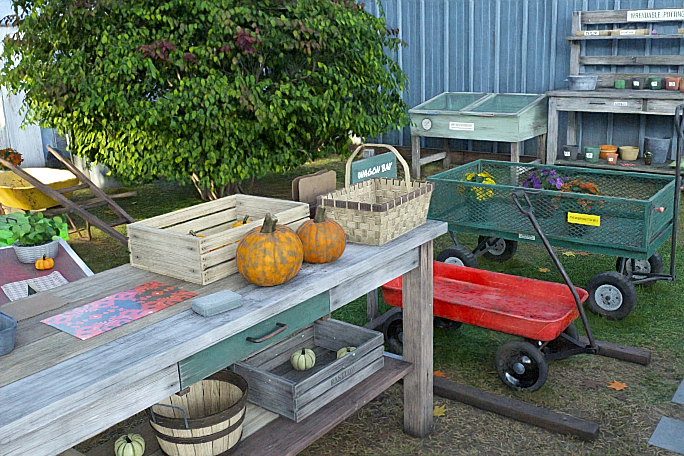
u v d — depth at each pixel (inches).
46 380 52.50
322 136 213.28
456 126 259.17
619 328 131.28
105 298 69.34
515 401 103.84
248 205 90.29
